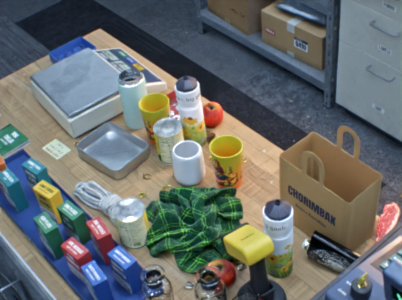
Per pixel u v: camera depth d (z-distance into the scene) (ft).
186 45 12.330
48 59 7.052
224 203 5.303
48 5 13.818
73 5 13.726
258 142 5.891
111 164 5.794
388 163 9.795
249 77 11.501
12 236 5.273
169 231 5.056
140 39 12.585
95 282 4.495
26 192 5.611
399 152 9.947
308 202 4.835
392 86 9.203
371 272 4.171
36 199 5.544
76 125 5.967
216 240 5.001
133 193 5.540
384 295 4.029
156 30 12.773
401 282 3.422
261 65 11.731
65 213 4.973
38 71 6.905
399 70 8.929
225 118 6.152
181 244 4.938
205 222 4.999
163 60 12.032
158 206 5.171
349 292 4.066
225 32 11.935
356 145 4.663
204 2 13.415
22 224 5.348
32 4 13.913
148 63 6.860
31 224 5.343
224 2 11.696
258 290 4.502
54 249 4.988
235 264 4.949
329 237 4.861
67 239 5.207
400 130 9.549
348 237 4.733
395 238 4.454
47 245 5.043
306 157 4.549
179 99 5.521
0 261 6.209
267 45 11.373
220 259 4.775
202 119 5.726
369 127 10.391
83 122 6.002
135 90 5.806
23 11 13.729
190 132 5.752
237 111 10.866
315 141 5.034
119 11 13.395
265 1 11.386
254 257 4.249
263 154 5.778
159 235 5.028
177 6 13.372
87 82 6.196
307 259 4.937
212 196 5.232
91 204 5.443
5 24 13.405
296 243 5.054
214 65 11.818
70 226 5.044
